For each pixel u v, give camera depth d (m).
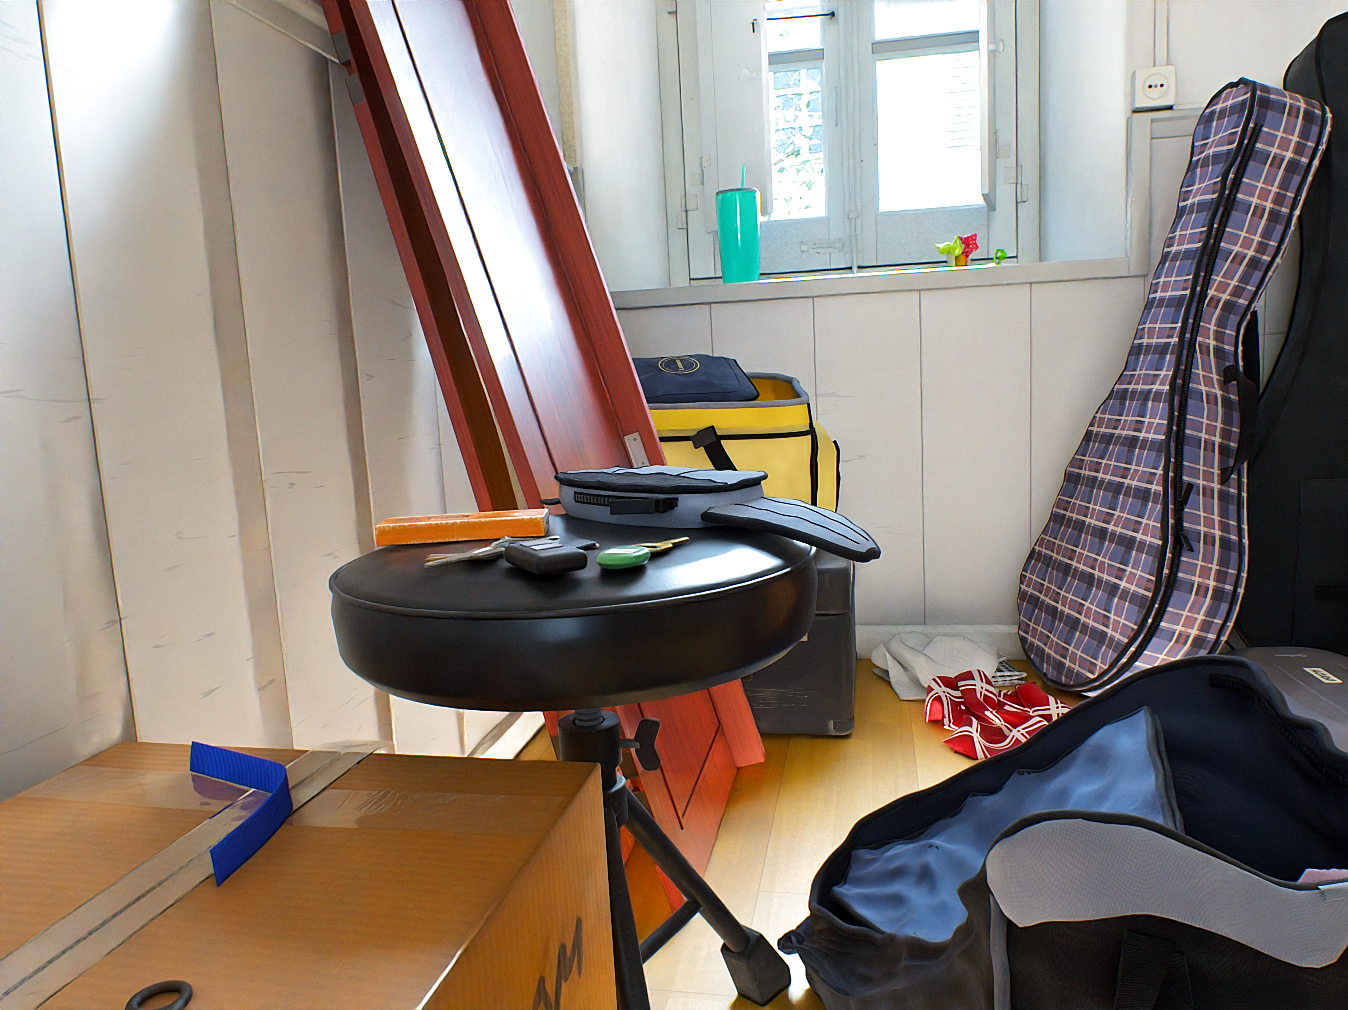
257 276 0.930
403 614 0.577
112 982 0.416
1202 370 1.482
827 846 1.208
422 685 0.581
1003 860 0.589
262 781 0.605
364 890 0.483
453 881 0.487
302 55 1.012
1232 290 1.491
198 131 0.850
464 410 1.072
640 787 1.042
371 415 1.139
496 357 1.012
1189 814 0.896
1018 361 1.816
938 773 1.400
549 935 0.531
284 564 0.963
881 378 1.869
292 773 0.634
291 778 0.626
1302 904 0.542
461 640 0.563
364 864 0.509
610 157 2.053
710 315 1.916
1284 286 1.710
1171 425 1.456
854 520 1.921
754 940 0.896
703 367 1.686
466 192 1.076
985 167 1.915
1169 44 1.698
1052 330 1.796
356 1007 0.392
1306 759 0.776
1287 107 1.452
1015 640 1.885
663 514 0.728
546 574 0.578
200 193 0.851
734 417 1.520
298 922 0.457
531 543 0.614
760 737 1.571
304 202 1.011
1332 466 1.475
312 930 0.449
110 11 0.751
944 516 1.886
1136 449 1.522
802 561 0.652
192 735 0.827
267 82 0.951
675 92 2.299
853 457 1.903
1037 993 0.617
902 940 0.785
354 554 1.095
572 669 0.558
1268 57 1.671
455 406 1.069
